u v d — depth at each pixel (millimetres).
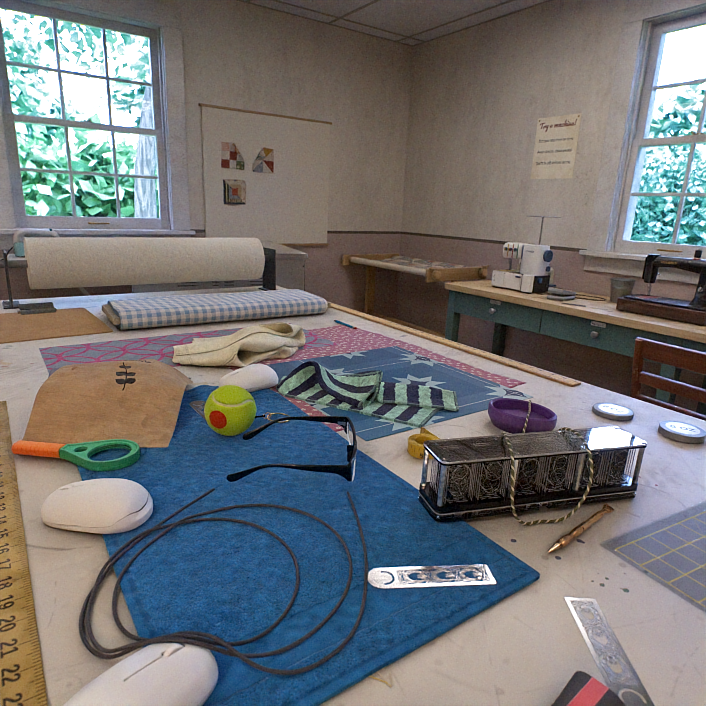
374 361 1073
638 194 2901
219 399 666
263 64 3504
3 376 901
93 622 389
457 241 3978
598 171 3014
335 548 478
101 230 3143
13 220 2923
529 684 353
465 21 3528
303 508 538
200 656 330
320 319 1452
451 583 438
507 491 553
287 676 346
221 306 1350
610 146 2923
